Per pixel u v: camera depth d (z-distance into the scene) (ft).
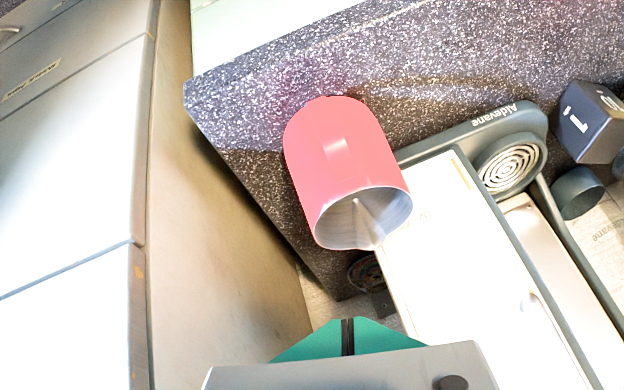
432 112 1.309
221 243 1.432
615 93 1.455
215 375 0.304
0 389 0.780
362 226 1.220
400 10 1.013
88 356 0.757
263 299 1.614
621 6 1.134
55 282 0.908
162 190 1.151
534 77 1.292
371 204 1.230
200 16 1.436
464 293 1.037
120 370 0.716
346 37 1.035
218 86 1.070
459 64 1.184
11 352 0.830
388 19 1.021
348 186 0.964
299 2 1.252
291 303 1.984
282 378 0.291
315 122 0.962
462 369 0.268
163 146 1.276
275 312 1.689
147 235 0.989
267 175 1.347
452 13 1.045
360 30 1.029
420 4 1.008
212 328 1.097
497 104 1.350
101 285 0.852
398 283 1.114
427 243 1.151
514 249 1.060
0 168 1.352
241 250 1.607
